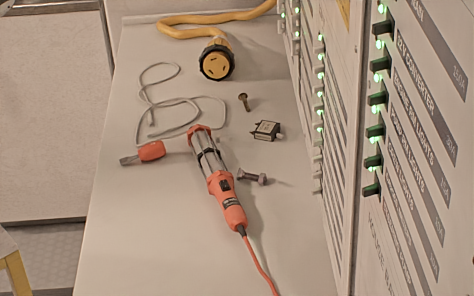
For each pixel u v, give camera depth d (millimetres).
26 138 2370
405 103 513
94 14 2129
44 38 2166
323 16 899
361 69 689
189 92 1726
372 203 663
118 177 1470
